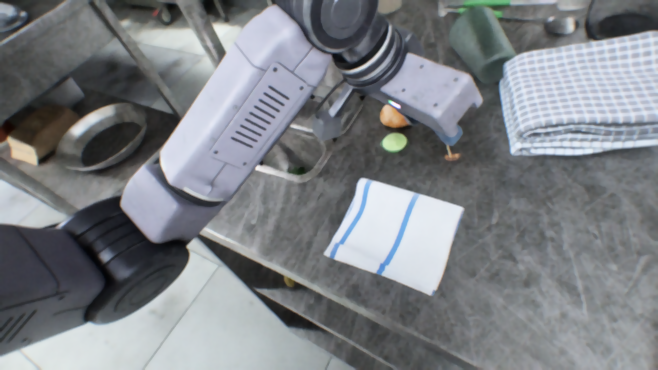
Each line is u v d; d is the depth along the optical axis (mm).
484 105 614
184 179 332
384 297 461
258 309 1405
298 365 1254
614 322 397
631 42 518
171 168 334
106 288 323
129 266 329
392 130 629
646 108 467
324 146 643
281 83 316
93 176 1797
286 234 552
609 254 436
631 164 496
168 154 343
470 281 450
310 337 1109
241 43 319
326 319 816
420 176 559
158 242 347
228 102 308
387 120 628
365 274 485
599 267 430
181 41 2866
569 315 409
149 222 340
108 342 1479
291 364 1261
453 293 446
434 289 449
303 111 715
